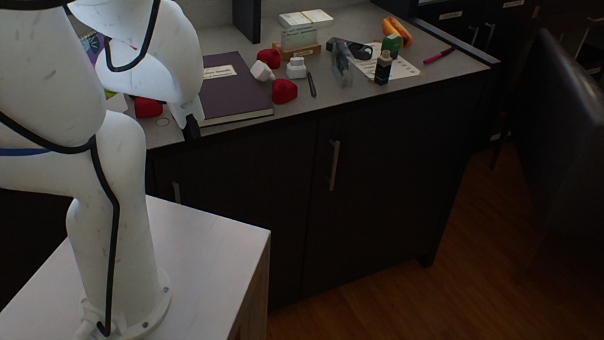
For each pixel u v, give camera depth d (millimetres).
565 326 1489
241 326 841
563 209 1390
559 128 1429
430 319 1515
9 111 348
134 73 576
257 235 728
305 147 1122
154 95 587
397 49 1249
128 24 476
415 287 1617
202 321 606
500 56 1834
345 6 1625
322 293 1601
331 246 1384
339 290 1610
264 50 1247
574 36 2099
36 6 277
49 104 348
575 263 1695
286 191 1179
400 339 1459
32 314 617
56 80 337
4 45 292
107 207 469
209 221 754
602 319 1509
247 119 1029
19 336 591
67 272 673
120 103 1053
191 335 590
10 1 269
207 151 1012
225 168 1059
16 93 327
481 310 1540
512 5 1705
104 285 541
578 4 1849
